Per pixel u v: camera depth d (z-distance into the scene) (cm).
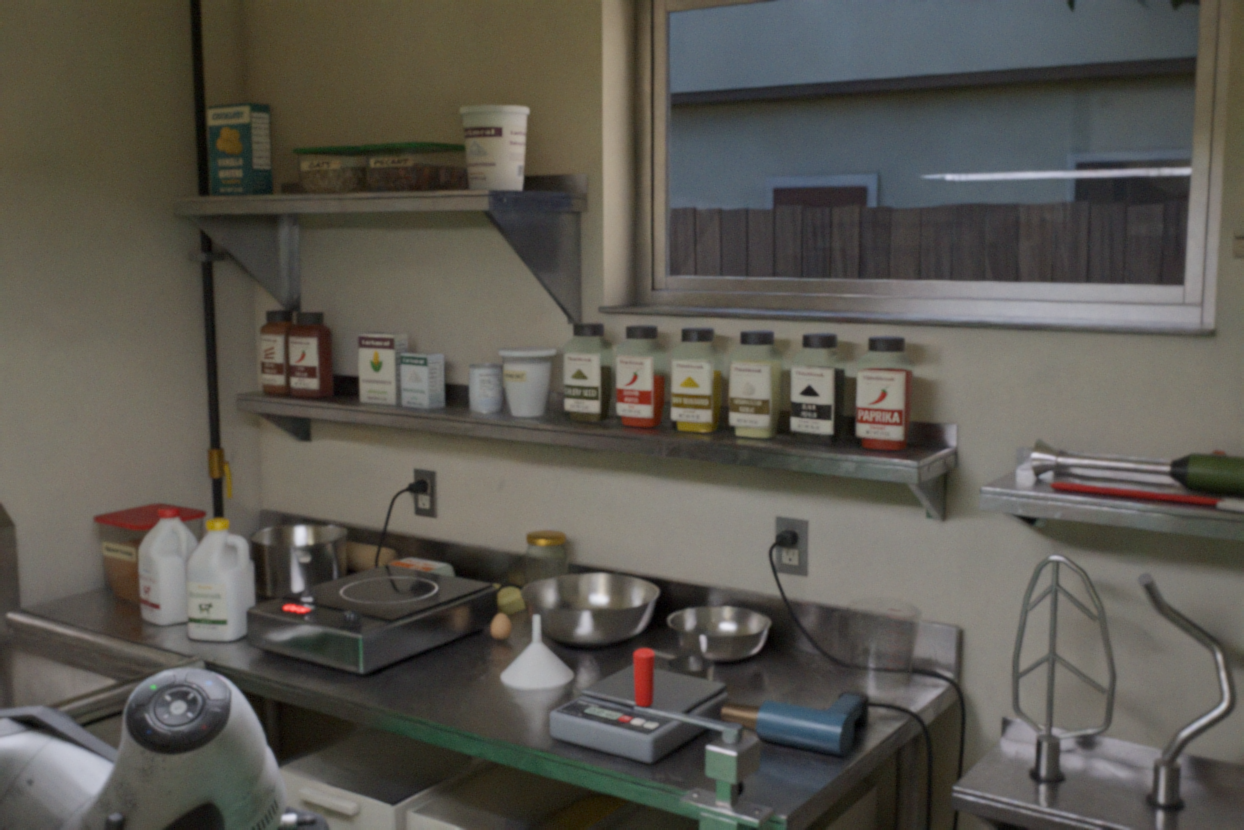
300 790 246.0
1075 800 214.1
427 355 289.7
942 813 249.3
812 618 256.5
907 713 224.4
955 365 237.9
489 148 264.9
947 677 239.9
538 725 220.5
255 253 321.8
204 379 329.2
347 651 242.5
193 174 322.1
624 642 264.7
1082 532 228.6
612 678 225.1
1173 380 217.5
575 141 278.8
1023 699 237.9
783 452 238.1
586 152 277.5
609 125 276.3
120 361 308.8
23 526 291.4
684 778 199.0
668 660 253.5
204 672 92.8
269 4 325.2
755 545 265.5
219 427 327.1
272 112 328.9
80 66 294.8
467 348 302.1
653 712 193.7
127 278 308.8
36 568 294.8
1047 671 234.9
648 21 279.4
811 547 258.4
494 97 289.5
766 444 242.2
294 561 295.7
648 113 281.9
